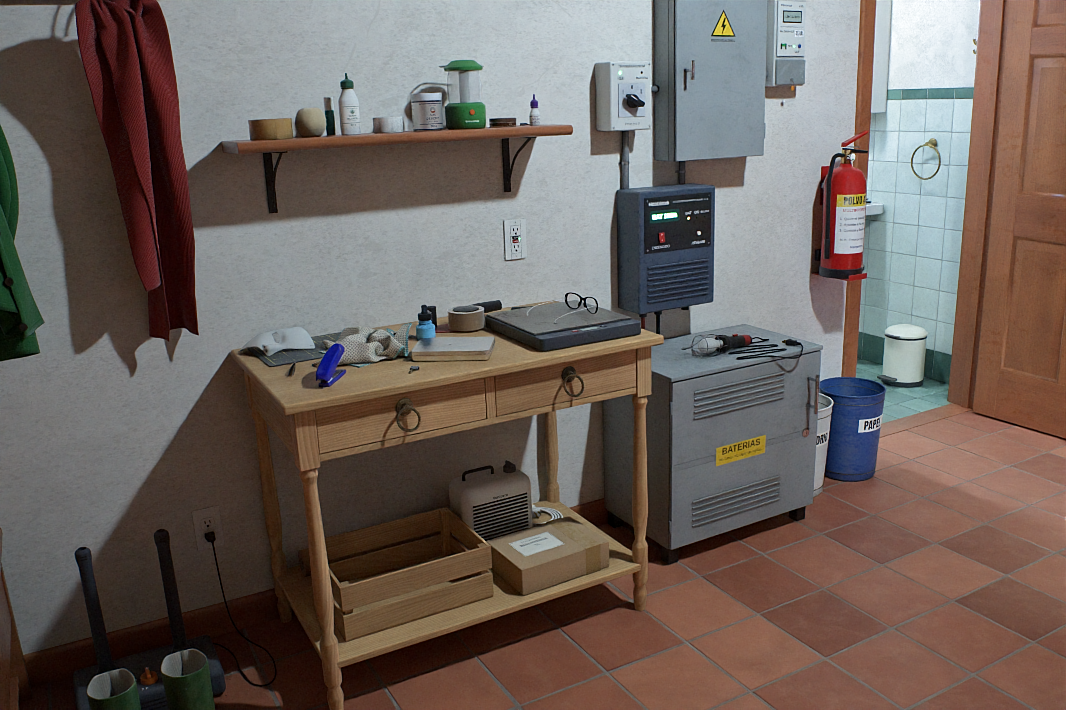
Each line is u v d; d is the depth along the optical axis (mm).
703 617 2493
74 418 2188
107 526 2283
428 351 2149
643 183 2857
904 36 4282
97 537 2276
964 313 3991
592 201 2779
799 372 2843
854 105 3231
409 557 2512
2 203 1921
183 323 2255
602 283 2865
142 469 2296
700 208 2830
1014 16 3505
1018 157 3598
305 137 2193
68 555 2251
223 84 2187
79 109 2046
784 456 2895
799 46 2966
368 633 2192
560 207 2729
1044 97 3466
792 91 3074
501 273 2680
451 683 2244
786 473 2918
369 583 2160
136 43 1966
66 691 2244
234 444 2400
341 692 2123
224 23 2157
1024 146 3574
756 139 2898
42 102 2005
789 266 3247
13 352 2000
